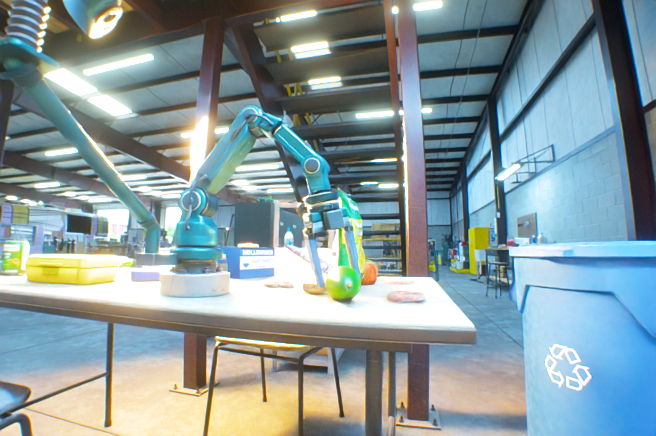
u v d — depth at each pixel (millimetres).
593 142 4189
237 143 677
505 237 8407
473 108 10263
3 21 2201
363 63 2481
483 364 2150
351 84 9094
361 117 11236
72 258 753
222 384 1830
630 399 807
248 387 1802
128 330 2960
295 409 1549
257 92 2486
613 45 3409
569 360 933
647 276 803
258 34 2378
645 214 3139
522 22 6399
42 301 598
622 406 816
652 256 788
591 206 4315
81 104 10450
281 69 2575
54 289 651
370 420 482
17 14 321
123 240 18651
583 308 910
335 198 624
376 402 484
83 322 3180
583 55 4551
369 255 5439
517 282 1194
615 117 3338
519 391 1696
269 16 2003
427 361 1436
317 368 2137
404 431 1341
